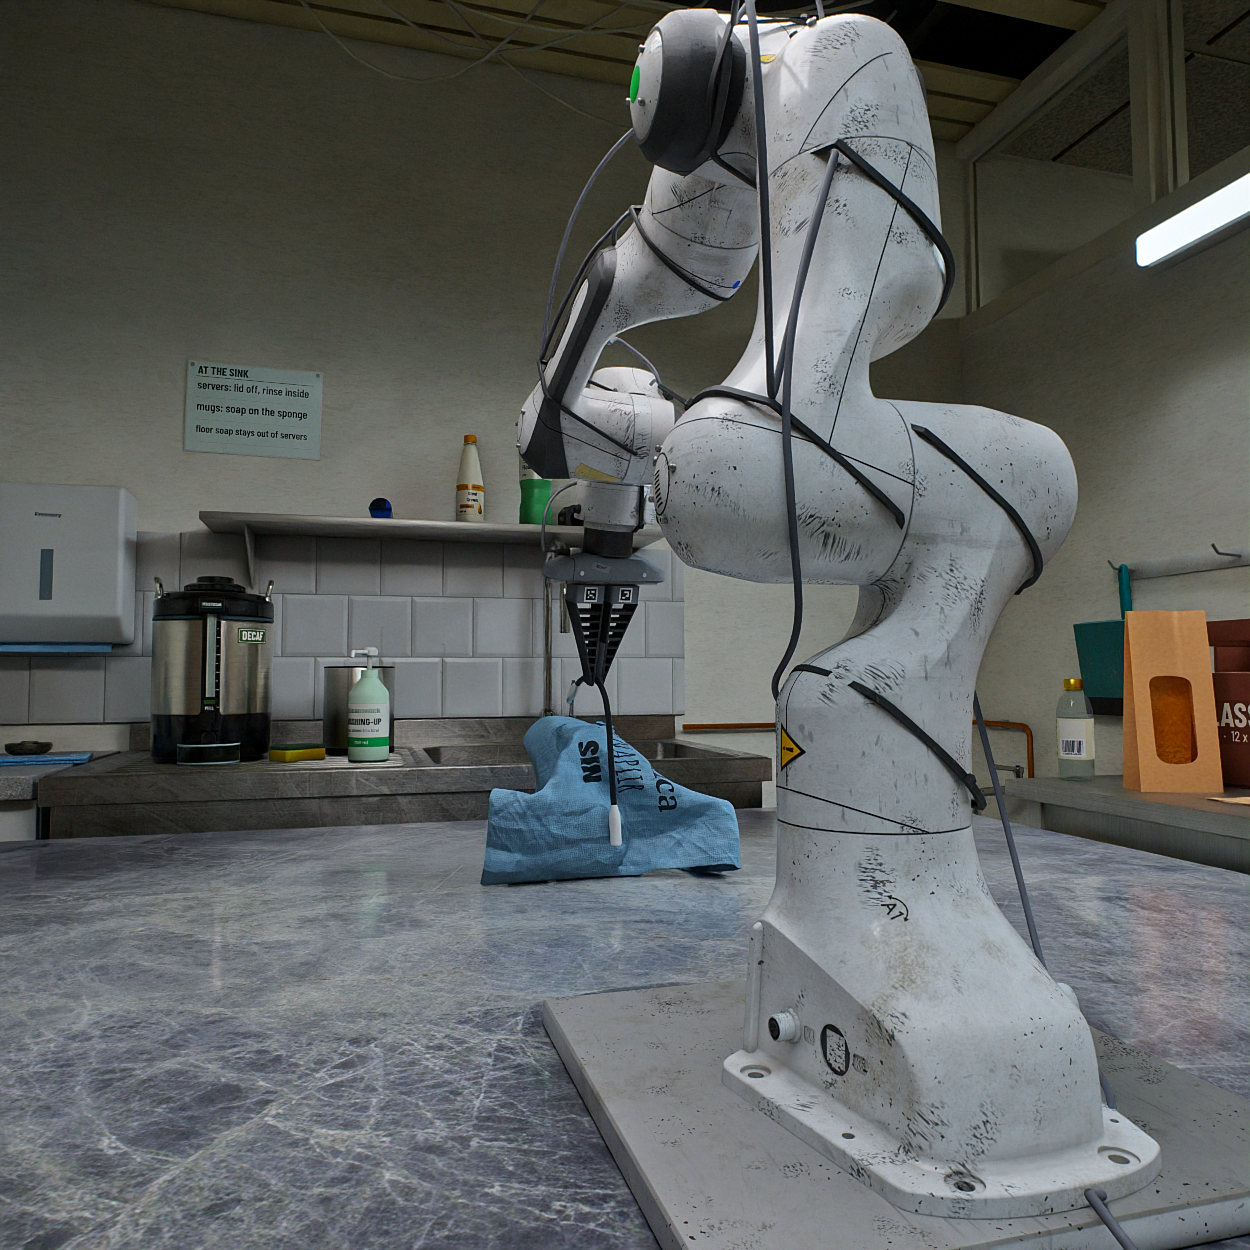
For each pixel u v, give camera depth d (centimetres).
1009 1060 41.8
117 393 215.6
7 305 210.5
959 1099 41.1
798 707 52.3
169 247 220.3
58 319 213.1
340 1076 56.8
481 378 238.5
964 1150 40.7
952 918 47.3
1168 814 130.7
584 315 86.5
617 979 74.9
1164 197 206.3
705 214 77.4
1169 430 205.3
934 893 48.5
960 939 46.2
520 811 107.0
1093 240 226.4
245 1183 44.8
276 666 220.8
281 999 70.5
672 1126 46.5
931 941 46.0
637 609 245.4
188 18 224.3
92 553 199.9
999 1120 41.0
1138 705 146.2
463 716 231.8
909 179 53.6
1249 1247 39.5
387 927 90.8
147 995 71.5
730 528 49.7
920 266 52.9
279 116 228.7
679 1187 41.0
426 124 238.3
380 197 234.2
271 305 225.7
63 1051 60.8
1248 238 187.4
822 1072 47.6
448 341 236.7
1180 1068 57.6
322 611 224.2
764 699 254.5
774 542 50.2
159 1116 51.7
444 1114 51.8
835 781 50.3
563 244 91.7
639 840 115.3
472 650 233.3
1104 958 80.1
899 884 48.5
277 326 225.8
